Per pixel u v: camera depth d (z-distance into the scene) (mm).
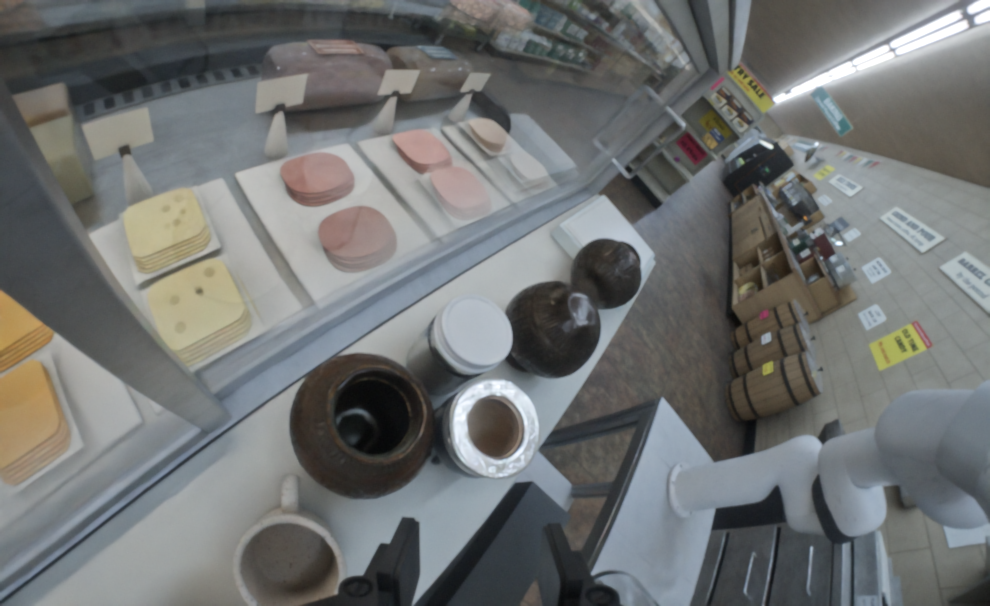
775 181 7271
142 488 181
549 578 99
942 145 1565
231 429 255
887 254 2145
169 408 150
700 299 2952
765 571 851
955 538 535
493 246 558
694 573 527
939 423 134
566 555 97
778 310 2600
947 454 112
